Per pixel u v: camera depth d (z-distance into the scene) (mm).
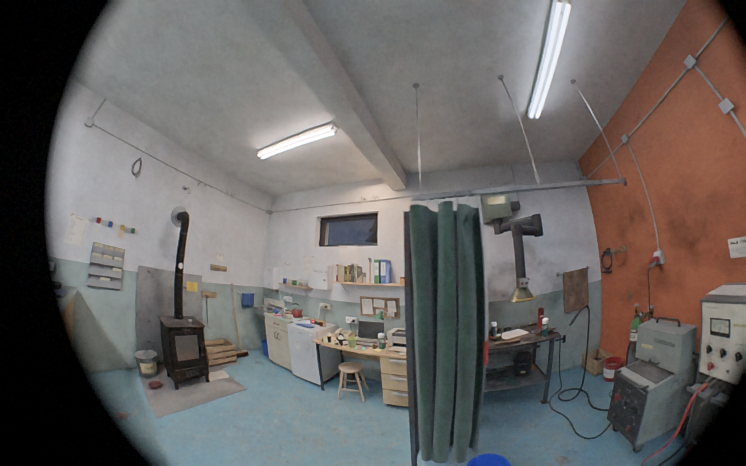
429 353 882
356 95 1520
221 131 1603
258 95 1326
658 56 574
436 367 864
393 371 1681
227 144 1848
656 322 649
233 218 2605
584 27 725
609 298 1685
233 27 661
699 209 533
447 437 654
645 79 816
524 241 2400
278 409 1105
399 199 2946
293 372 1910
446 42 1106
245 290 2601
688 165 606
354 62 1240
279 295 2916
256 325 2604
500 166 2767
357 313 2576
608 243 1846
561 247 2246
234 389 1111
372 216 3148
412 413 784
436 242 1176
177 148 1511
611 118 1499
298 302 2804
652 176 1041
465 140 2251
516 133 2067
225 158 2114
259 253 3105
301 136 1958
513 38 996
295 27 716
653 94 791
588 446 447
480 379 862
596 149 1955
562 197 2426
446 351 844
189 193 1766
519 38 985
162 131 1189
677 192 751
